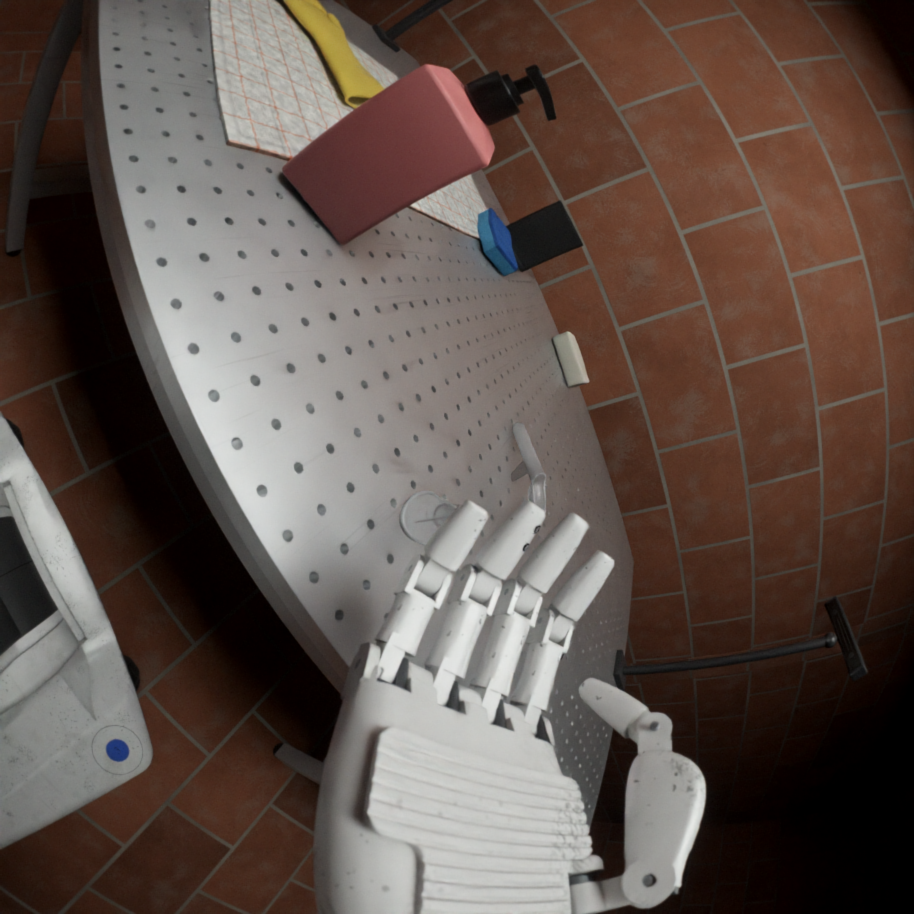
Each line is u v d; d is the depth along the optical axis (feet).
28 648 0.589
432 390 1.045
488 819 0.219
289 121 0.721
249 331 0.582
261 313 0.609
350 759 0.235
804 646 1.388
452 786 0.236
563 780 0.292
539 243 2.004
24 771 0.471
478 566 0.459
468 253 1.529
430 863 0.168
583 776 1.305
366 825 0.185
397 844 0.176
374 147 0.619
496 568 0.441
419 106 0.542
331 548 0.634
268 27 0.671
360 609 0.650
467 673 0.851
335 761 0.239
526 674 0.435
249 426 0.553
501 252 1.657
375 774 0.211
